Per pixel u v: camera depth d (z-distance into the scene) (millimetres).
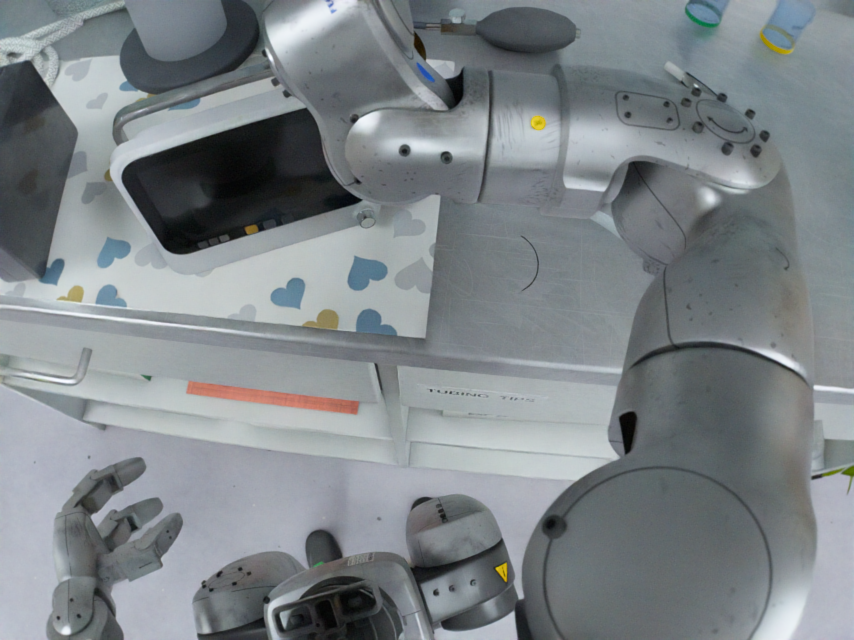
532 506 1197
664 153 206
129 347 492
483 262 423
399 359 411
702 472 131
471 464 1125
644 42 522
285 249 424
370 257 422
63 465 1206
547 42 482
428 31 519
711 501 124
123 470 519
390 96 210
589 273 421
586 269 423
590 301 413
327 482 1212
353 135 216
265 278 414
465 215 439
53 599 396
